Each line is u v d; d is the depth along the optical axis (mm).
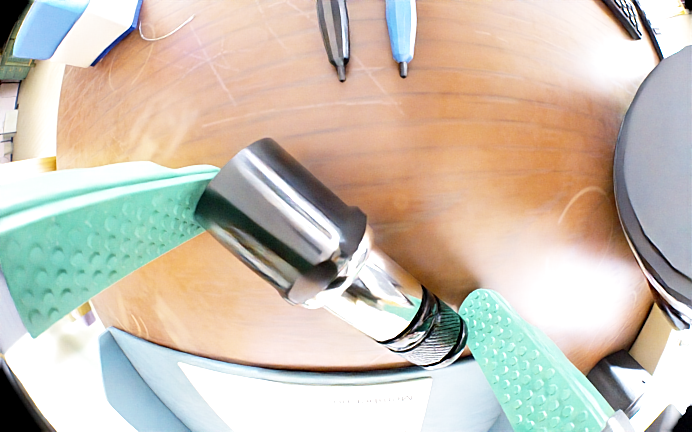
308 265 51
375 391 94
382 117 74
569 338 99
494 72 69
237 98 73
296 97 73
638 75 59
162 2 59
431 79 71
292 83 72
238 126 75
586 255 85
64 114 68
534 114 72
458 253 84
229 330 95
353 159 78
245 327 94
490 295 73
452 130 75
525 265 86
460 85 71
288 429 108
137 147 76
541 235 83
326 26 59
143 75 69
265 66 70
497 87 71
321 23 60
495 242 83
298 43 69
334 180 79
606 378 89
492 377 51
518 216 81
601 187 77
